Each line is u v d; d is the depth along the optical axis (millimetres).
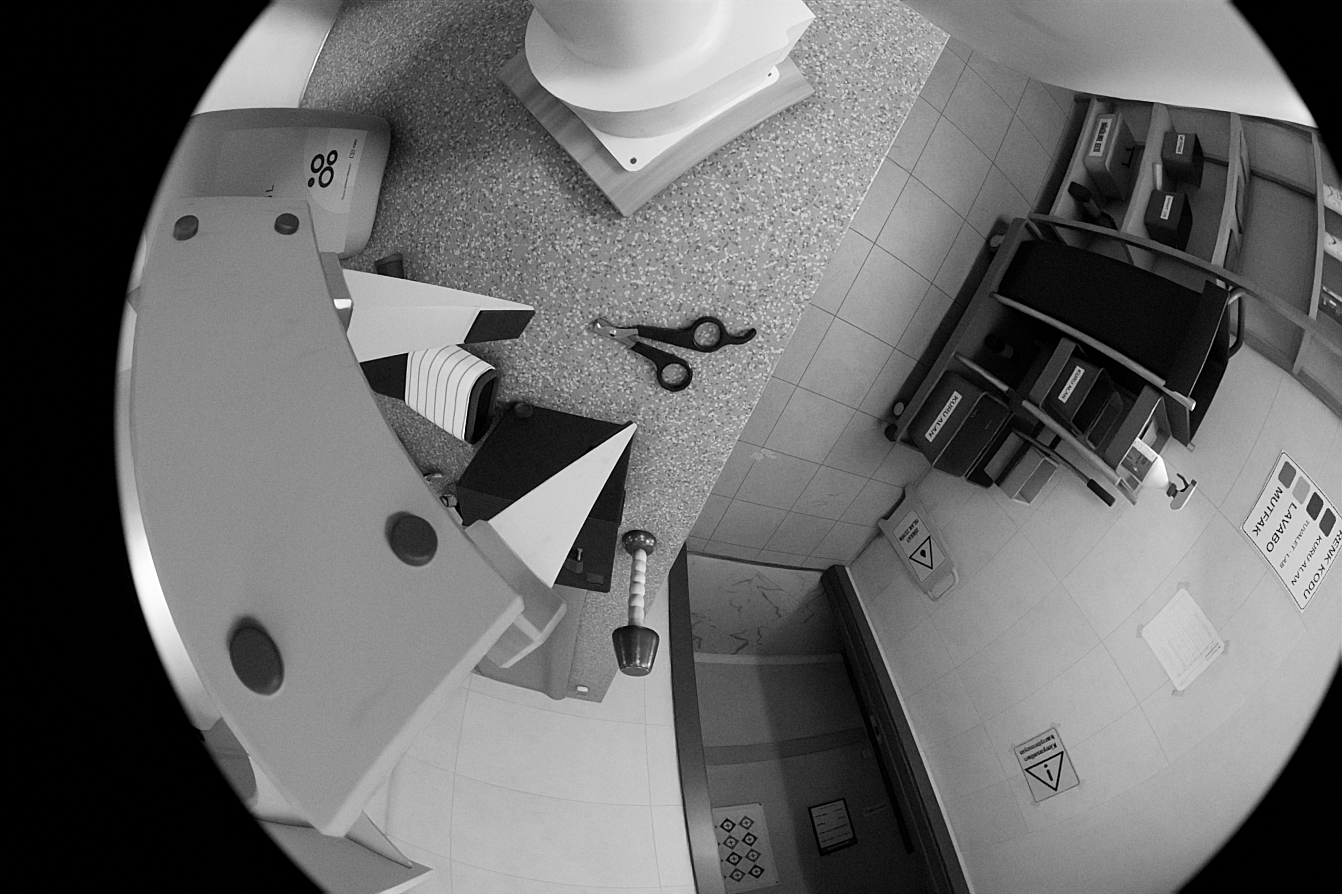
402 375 213
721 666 2433
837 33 170
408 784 313
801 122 213
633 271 256
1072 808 379
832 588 1957
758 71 146
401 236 188
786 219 254
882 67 189
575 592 419
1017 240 1018
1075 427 794
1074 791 426
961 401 1142
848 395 1430
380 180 148
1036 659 888
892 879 983
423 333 82
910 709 1274
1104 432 873
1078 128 857
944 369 1229
